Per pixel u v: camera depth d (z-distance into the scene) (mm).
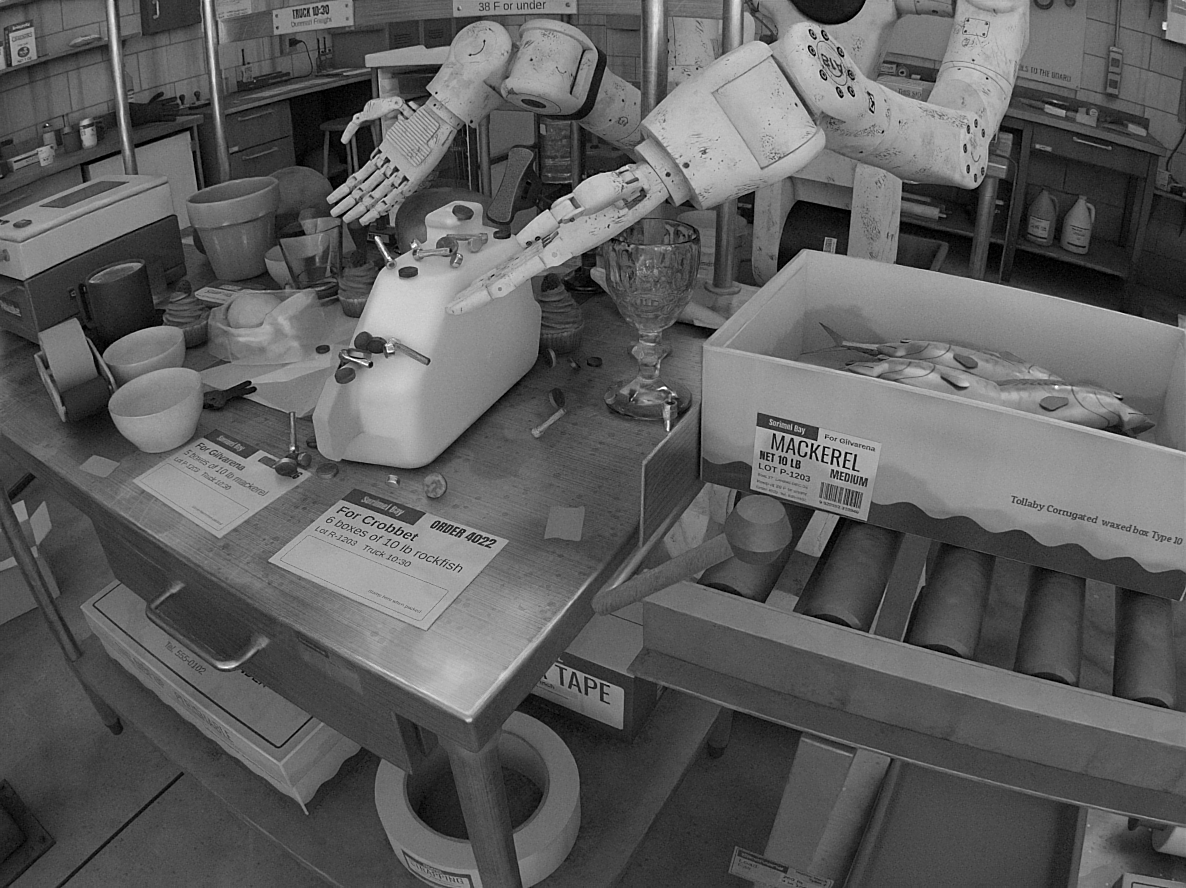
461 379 679
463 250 686
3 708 1413
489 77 865
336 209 931
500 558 575
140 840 1199
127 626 1176
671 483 586
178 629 639
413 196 1005
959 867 920
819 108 568
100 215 937
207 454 691
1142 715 393
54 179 2464
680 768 1150
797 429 565
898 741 494
